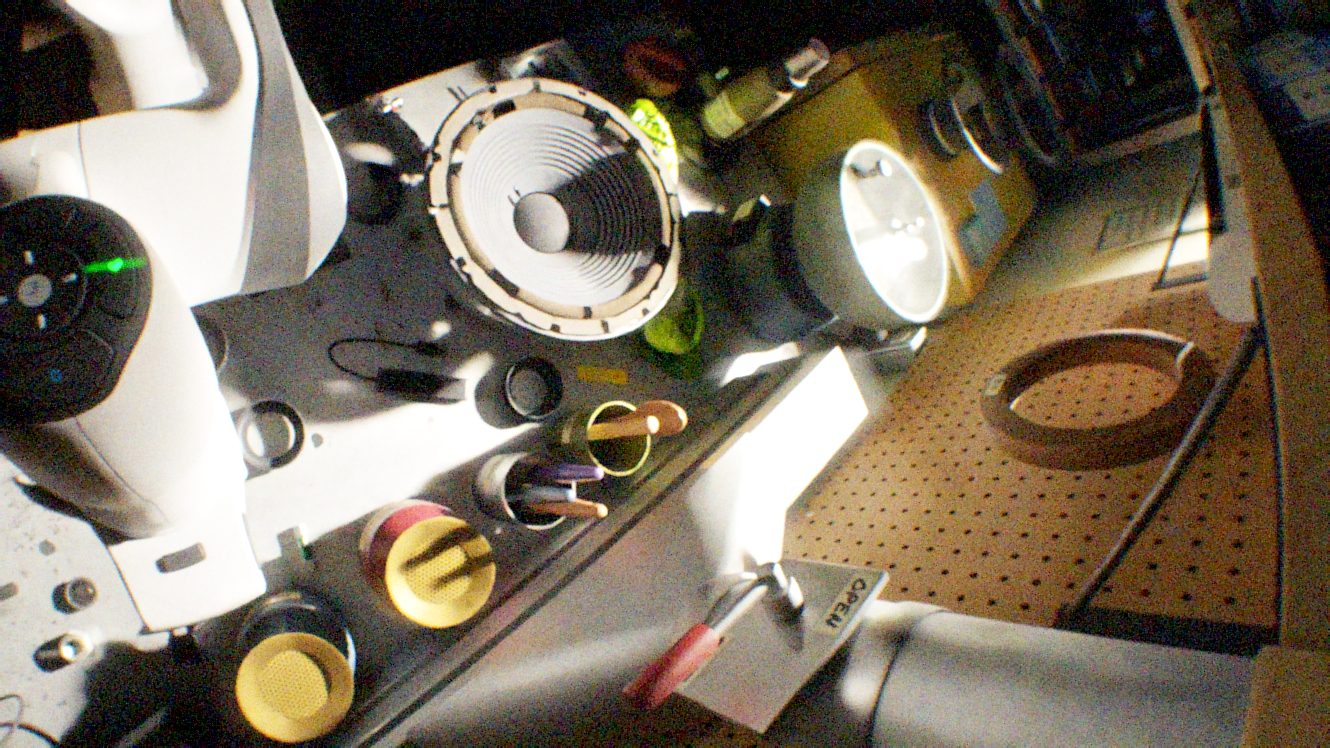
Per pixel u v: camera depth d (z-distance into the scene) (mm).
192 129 197
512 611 537
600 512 493
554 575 559
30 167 160
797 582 317
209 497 248
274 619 483
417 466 644
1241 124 186
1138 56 1160
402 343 638
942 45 883
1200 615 224
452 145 541
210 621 539
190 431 191
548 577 562
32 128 612
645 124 711
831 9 2590
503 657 458
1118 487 340
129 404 150
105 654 489
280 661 437
